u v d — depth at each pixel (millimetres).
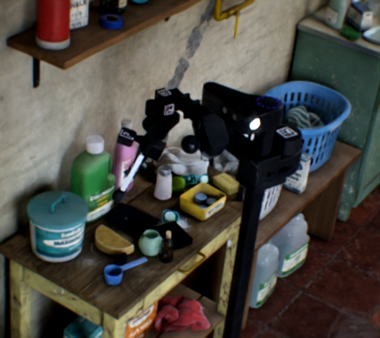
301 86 3997
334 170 3871
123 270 2693
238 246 2525
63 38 2441
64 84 2776
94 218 2908
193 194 3058
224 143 2368
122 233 2887
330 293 3914
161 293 2851
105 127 3060
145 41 3063
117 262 2706
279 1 3807
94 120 2988
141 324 3218
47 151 2835
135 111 3181
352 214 4409
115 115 3083
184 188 3123
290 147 2388
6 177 2712
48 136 2809
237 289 2584
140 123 3241
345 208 4314
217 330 3468
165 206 3027
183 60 3325
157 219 2924
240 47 3669
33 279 2813
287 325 3723
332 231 4190
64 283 2670
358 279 4009
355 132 4098
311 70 4096
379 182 4455
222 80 3647
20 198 2811
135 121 3207
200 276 3673
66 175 2974
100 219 2935
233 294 2607
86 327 2974
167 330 3316
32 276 2809
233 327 2660
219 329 3459
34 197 2750
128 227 2886
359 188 4209
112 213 2919
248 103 2280
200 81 3496
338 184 4048
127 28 2596
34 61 2611
